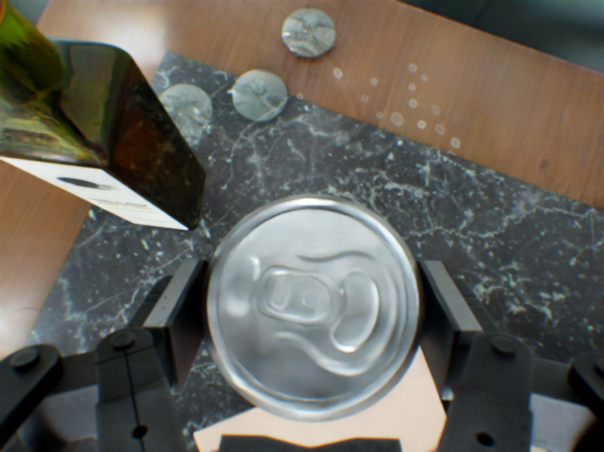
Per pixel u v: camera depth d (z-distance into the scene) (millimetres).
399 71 394
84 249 354
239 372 112
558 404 80
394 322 111
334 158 376
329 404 108
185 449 60
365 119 384
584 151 386
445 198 373
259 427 238
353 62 394
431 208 371
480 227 369
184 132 375
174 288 111
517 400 73
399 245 116
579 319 358
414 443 250
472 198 373
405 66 395
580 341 355
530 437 61
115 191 224
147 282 351
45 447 86
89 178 201
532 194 376
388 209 369
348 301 112
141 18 395
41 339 341
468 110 389
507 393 75
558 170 382
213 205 365
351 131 381
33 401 78
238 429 236
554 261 366
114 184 207
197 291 119
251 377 111
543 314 358
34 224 358
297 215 120
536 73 398
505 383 77
